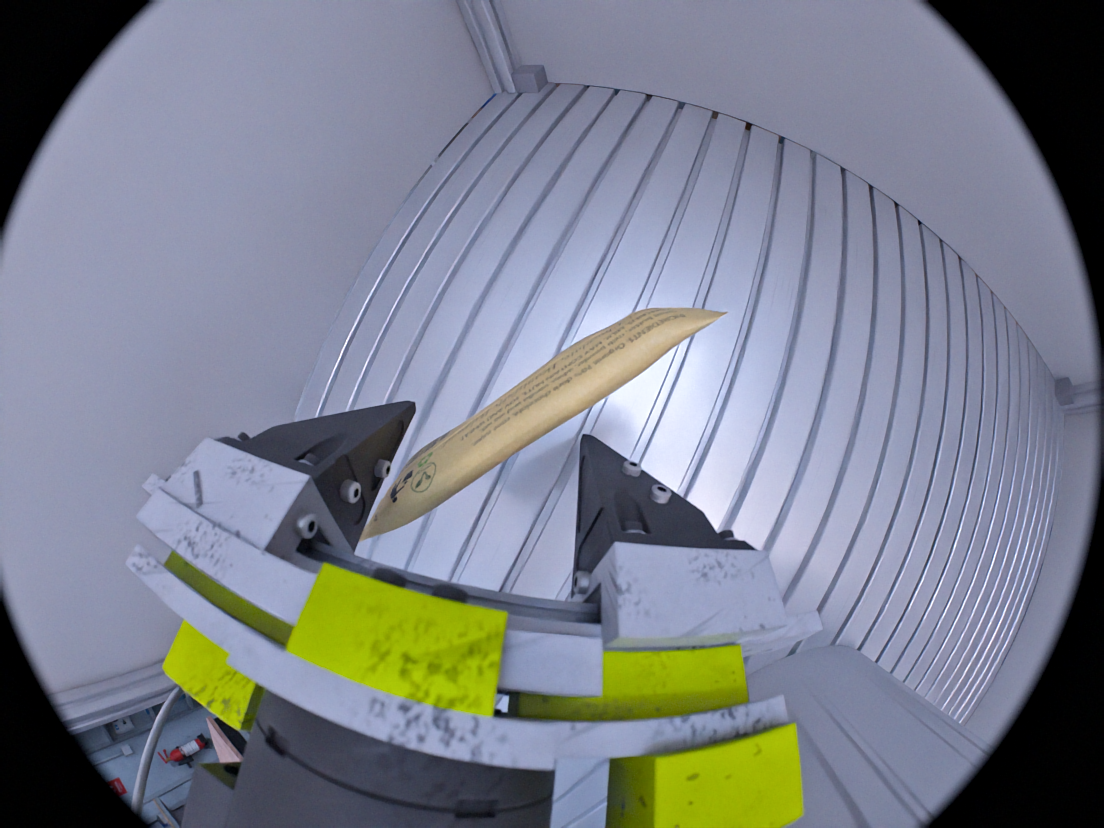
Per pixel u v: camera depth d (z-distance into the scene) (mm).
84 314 75
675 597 53
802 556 205
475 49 261
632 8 168
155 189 92
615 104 298
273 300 253
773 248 239
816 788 57
